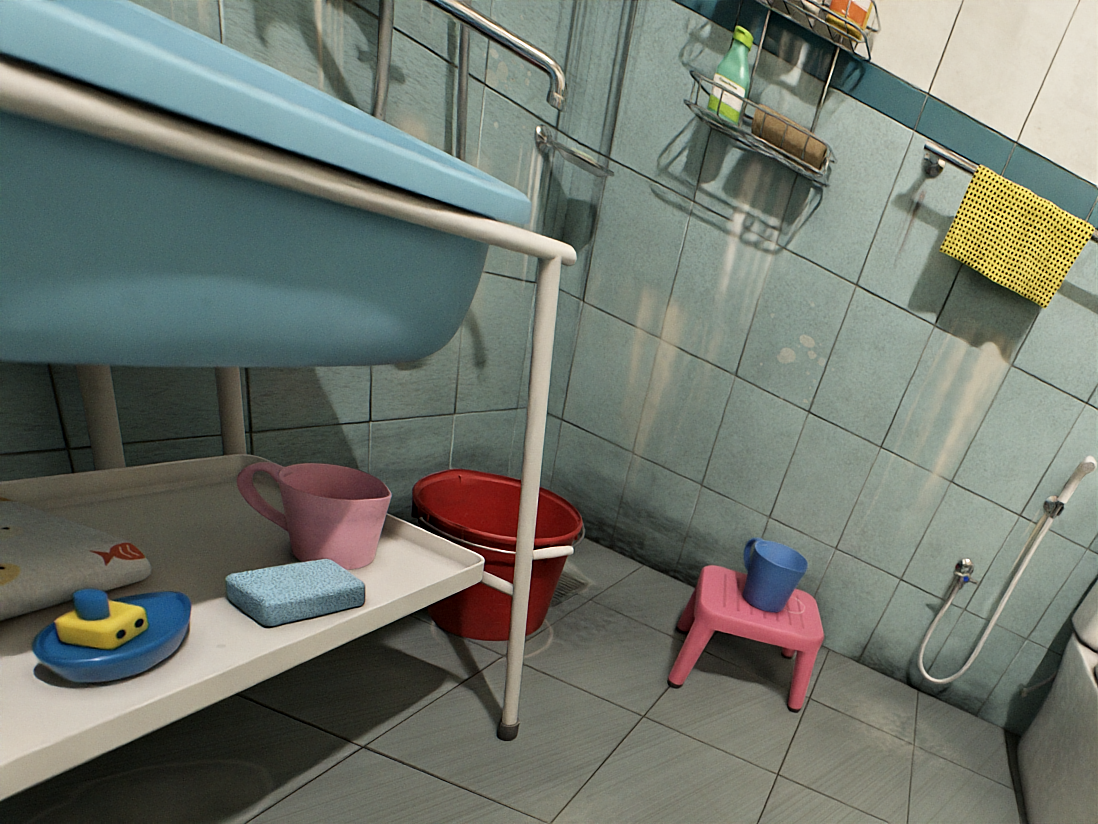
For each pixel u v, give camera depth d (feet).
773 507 5.029
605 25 3.746
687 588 5.391
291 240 1.324
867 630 5.429
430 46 2.879
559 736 3.346
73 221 1.013
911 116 3.757
